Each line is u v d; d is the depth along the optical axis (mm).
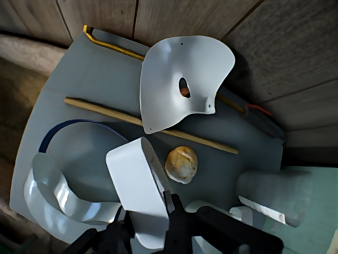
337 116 174
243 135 279
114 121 205
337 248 158
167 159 217
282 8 88
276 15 99
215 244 66
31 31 232
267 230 528
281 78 190
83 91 193
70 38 265
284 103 251
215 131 257
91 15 187
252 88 263
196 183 234
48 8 159
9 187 244
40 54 266
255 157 287
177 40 171
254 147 288
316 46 100
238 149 271
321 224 285
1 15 134
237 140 272
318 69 128
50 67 347
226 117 269
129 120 202
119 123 207
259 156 292
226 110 271
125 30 219
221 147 245
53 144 171
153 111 216
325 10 52
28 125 158
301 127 298
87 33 183
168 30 196
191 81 222
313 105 200
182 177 213
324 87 145
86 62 197
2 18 146
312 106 205
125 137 207
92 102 197
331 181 325
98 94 200
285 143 311
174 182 223
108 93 205
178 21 170
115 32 229
